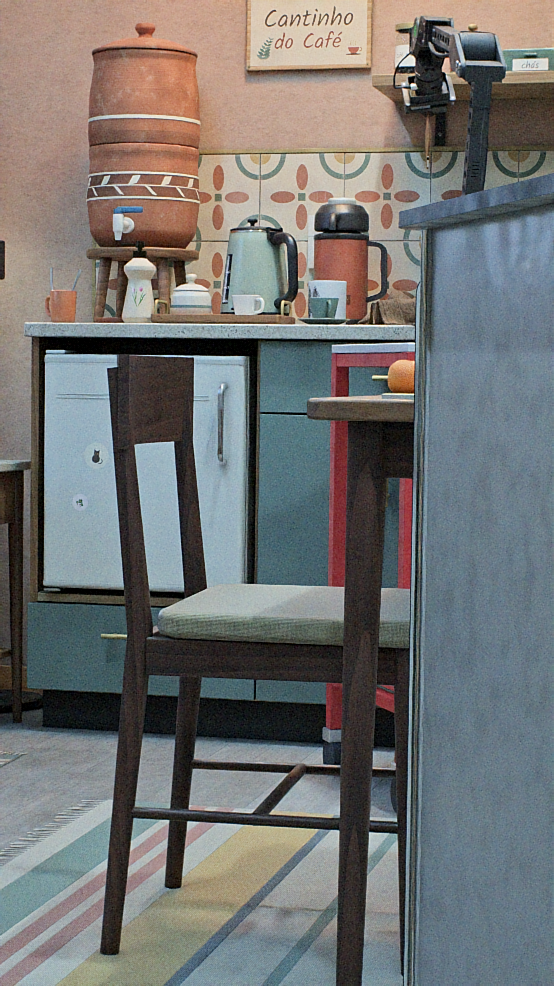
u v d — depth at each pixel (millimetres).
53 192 4785
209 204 4687
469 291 1136
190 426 3003
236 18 4657
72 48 4754
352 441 2465
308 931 2825
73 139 4766
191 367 3012
